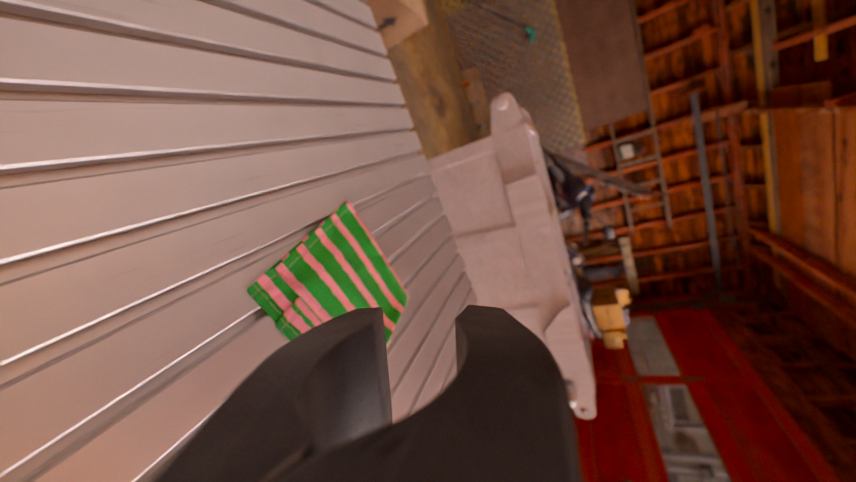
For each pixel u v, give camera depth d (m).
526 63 3.681
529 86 3.731
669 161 3.760
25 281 0.138
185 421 0.177
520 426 0.054
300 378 0.070
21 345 0.134
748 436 2.433
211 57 0.238
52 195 0.151
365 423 0.104
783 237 3.158
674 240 4.048
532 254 1.143
